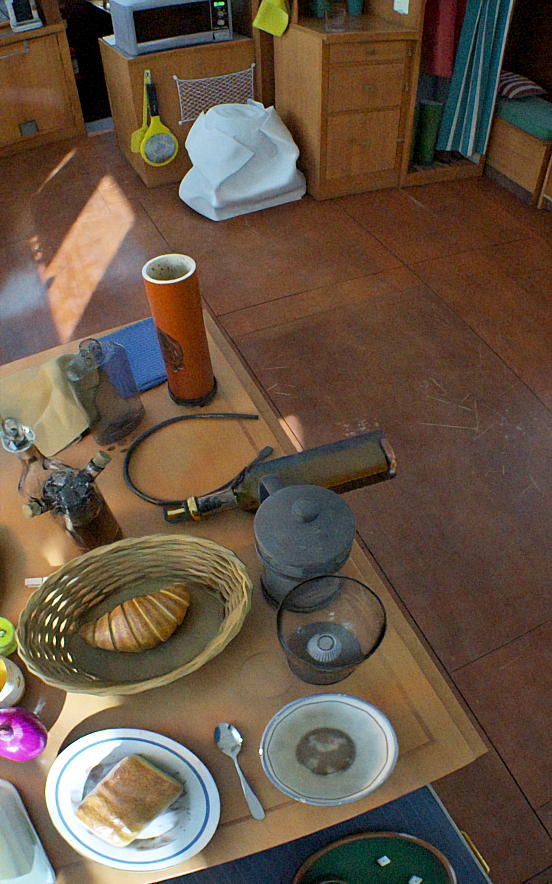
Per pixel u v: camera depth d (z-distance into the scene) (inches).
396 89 83.73
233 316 81.11
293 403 71.74
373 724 22.99
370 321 80.03
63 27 97.50
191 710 25.18
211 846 21.14
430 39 80.90
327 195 98.74
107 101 208.68
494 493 63.70
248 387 37.54
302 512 21.80
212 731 24.57
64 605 26.73
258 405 36.66
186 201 95.05
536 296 83.43
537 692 50.25
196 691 25.74
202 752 23.96
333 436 68.74
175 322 29.35
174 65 83.95
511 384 73.01
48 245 93.91
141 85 85.02
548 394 71.97
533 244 91.75
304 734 23.93
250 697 25.55
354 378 73.92
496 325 79.51
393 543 60.57
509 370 74.44
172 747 23.48
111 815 20.31
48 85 108.63
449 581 57.82
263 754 21.34
